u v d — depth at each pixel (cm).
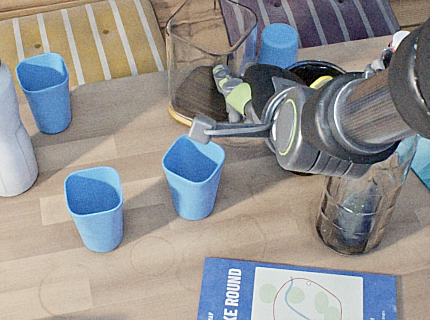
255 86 67.0
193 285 85.1
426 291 84.9
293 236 89.4
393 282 85.0
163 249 88.0
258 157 96.9
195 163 89.6
